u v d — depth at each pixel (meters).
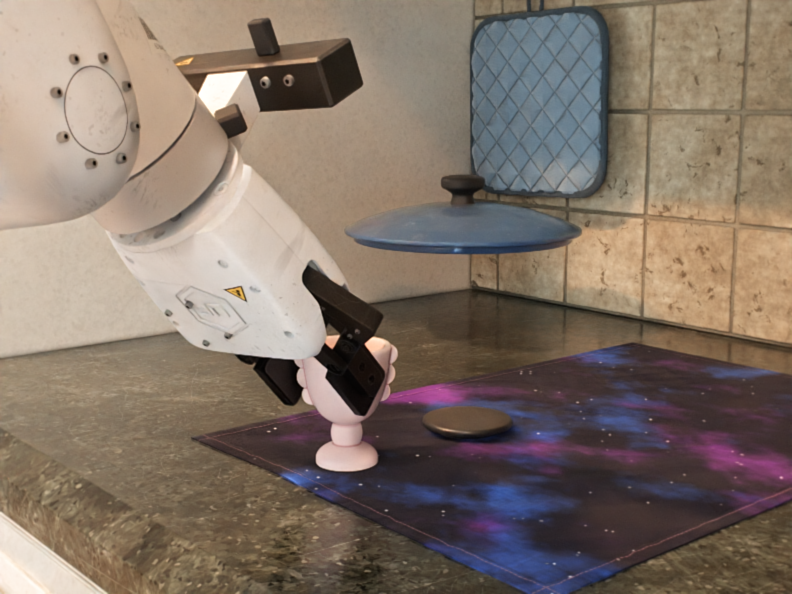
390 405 0.798
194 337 0.611
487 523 0.576
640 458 0.680
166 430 0.743
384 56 1.170
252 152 1.083
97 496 0.627
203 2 1.027
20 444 0.718
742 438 0.720
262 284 0.535
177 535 0.564
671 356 0.950
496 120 1.179
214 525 0.577
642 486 0.631
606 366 0.914
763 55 0.971
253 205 0.528
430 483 0.636
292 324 0.552
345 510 0.597
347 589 0.501
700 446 0.704
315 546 0.549
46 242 0.964
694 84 1.029
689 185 1.046
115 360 0.942
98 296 1.001
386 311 1.159
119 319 1.017
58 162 0.380
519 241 0.929
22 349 0.963
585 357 0.946
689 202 1.049
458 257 1.278
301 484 0.635
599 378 0.875
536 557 0.533
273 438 0.721
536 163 1.142
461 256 1.281
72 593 0.724
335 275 0.573
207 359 0.945
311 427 0.745
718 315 1.038
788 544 0.553
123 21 0.472
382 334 1.045
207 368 0.914
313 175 1.133
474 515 0.587
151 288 0.585
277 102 0.564
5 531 0.817
